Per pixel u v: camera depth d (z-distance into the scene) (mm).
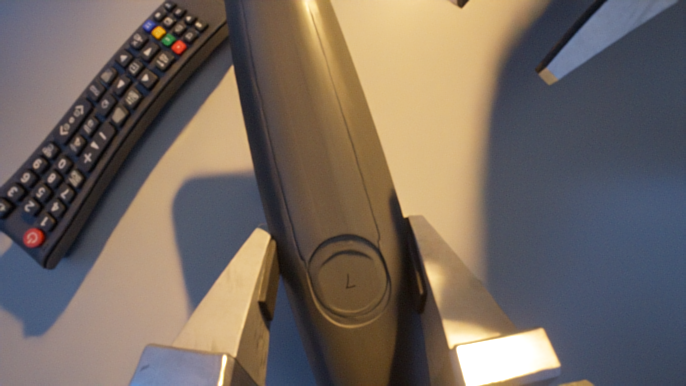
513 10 173
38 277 135
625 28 59
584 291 154
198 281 143
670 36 181
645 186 165
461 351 52
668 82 176
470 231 153
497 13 171
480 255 152
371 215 91
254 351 70
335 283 89
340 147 93
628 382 149
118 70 129
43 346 131
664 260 160
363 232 90
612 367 149
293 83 96
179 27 131
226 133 152
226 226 147
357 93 101
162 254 143
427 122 158
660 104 174
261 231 99
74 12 155
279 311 144
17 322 132
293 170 93
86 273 138
